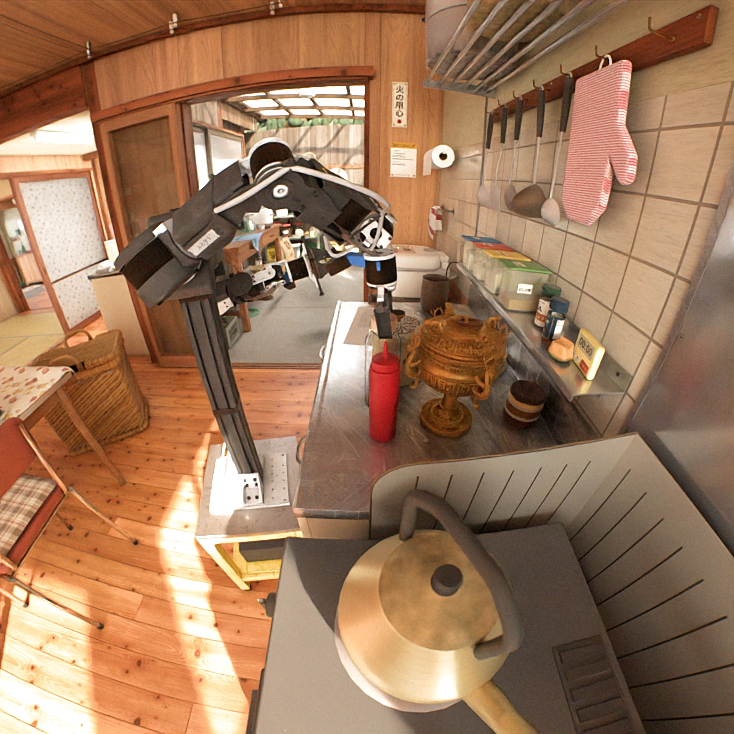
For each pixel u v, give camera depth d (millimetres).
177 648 746
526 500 433
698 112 219
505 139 769
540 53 457
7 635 613
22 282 5670
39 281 5379
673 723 183
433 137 1500
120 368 1455
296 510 481
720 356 243
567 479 409
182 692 632
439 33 528
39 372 948
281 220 4739
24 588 548
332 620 324
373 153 1561
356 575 281
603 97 323
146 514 1192
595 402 490
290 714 225
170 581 950
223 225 342
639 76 283
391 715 228
